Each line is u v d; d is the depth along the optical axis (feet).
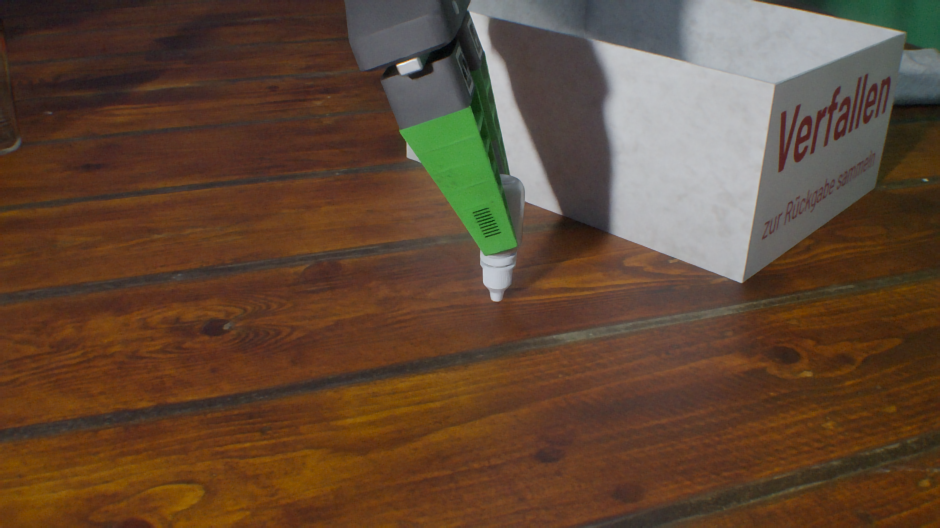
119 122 2.294
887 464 1.178
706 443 1.213
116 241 1.688
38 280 1.543
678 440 1.218
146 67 2.759
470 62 1.415
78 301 1.485
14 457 1.125
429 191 1.946
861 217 1.910
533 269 1.645
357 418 1.238
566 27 2.404
